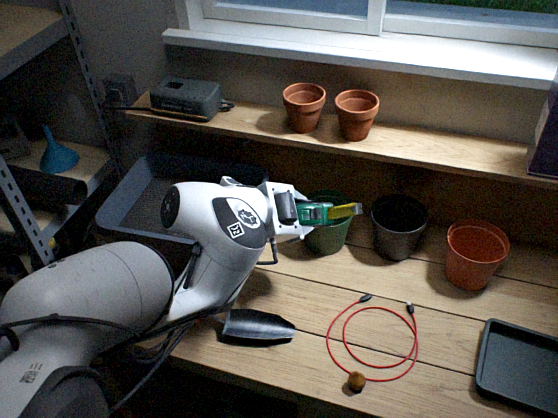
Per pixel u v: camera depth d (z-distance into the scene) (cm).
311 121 112.2
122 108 125.0
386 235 115.9
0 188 112.9
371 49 107.5
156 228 121.1
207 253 75.6
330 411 103.1
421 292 115.6
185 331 77.5
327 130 115.6
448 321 109.6
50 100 148.9
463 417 94.1
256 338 108.1
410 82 109.3
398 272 120.1
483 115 109.0
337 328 109.2
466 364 102.0
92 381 47.0
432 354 103.9
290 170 134.4
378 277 119.2
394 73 109.0
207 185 81.2
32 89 148.2
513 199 118.3
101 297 49.8
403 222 126.3
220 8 119.5
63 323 46.5
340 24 112.8
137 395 148.9
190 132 131.4
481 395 97.1
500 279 117.6
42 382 43.9
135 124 144.3
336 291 116.6
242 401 161.0
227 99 127.1
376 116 117.6
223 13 120.1
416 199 127.5
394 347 105.4
